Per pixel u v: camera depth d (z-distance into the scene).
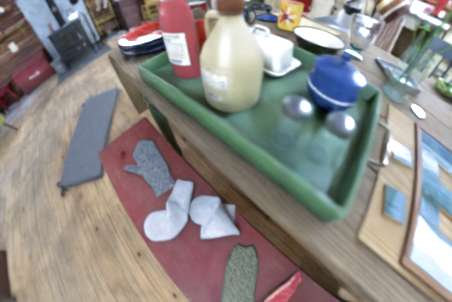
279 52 0.284
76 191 1.007
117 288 0.657
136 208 0.491
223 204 0.482
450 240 0.105
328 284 0.597
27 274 0.625
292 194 0.189
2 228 0.798
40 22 1.893
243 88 0.228
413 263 0.105
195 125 0.270
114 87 1.715
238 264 0.377
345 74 0.192
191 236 0.437
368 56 0.403
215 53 0.199
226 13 0.168
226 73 0.208
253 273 0.361
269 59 0.307
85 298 0.602
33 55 2.095
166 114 0.305
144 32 0.508
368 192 0.179
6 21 1.442
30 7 1.603
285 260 0.375
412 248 0.116
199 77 0.337
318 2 1.553
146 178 0.543
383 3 0.267
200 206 0.480
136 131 0.678
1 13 1.244
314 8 1.650
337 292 0.562
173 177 0.547
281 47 0.280
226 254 0.403
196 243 0.425
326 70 0.204
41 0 1.674
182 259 0.401
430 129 0.222
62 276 0.659
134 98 0.753
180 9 0.218
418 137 0.202
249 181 0.211
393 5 0.248
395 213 0.146
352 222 0.162
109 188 1.013
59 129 1.431
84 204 0.948
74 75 2.185
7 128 1.687
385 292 0.105
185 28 0.243
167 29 0.250
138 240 0.819
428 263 0.099
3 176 1.130
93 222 0.877
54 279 0.640
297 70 0.335
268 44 0.289
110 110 1.401
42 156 1.237
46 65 2.248
